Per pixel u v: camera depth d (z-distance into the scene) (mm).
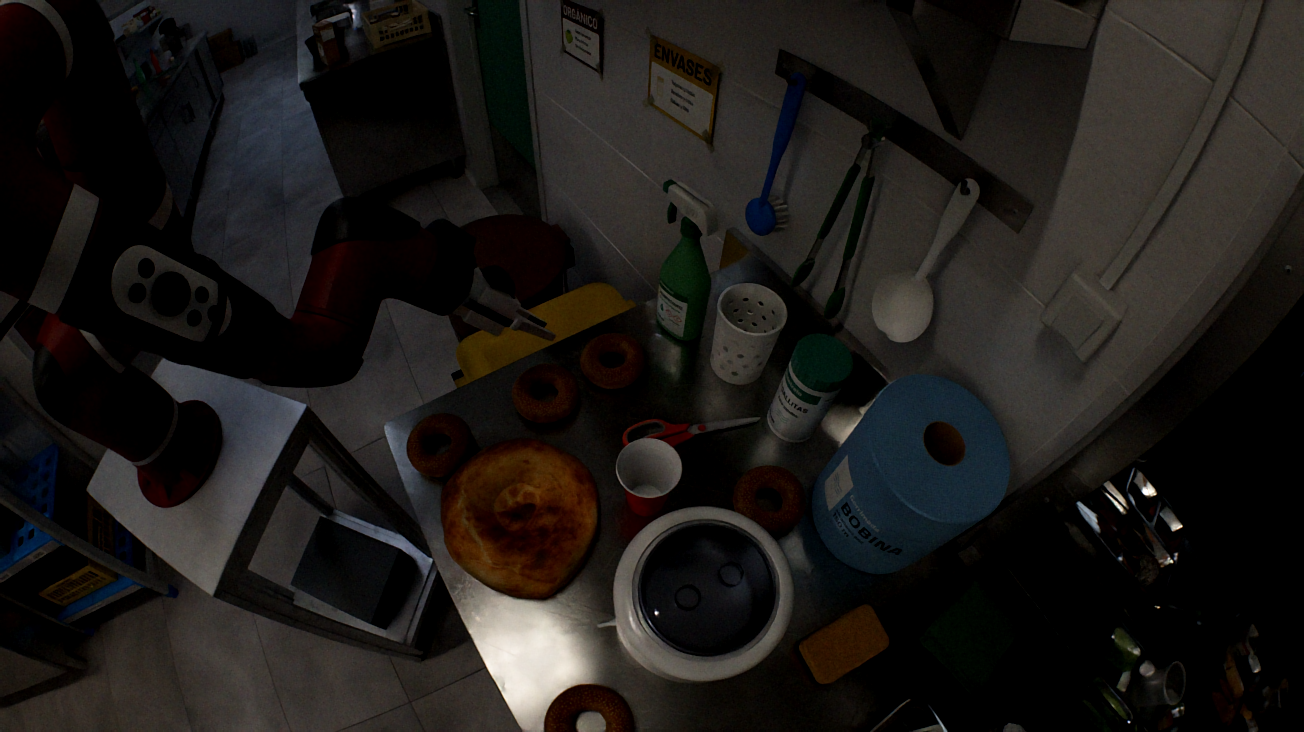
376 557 1216
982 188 458
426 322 2062
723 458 733
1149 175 285
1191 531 1359
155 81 2453
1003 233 465
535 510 660
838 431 762
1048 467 492
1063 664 495
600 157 1258
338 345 429
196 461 624
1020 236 447
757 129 744
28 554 684
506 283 606
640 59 914
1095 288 359
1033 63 343
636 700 525
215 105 3558
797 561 636
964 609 564
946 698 498
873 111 539
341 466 831
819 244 700
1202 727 325
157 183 361
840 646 530
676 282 777
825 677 506
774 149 664
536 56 1314
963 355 582
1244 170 189
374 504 964
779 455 737
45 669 706
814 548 647
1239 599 1066
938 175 510
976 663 514
